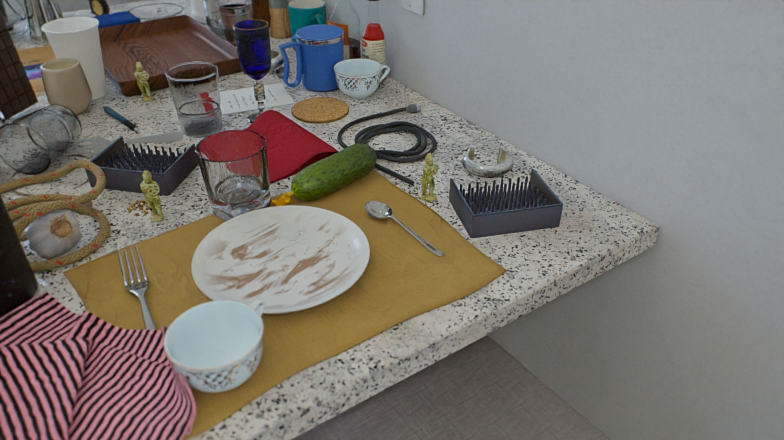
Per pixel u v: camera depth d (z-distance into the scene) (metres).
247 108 1.078
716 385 0.794
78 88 1.027
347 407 0.585
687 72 0.692
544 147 0.917
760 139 0.648
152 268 0.707
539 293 0.691
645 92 0.745
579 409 1.046
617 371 0.939
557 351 1.046
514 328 1.130
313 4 1.324
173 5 1.623
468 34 0.979
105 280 0.688
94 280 0.688
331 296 0.640
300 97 1.121
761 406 0.749
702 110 0.691
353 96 1.103
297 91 1.144
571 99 0.845
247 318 0.580
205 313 0.580
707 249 0.742
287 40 1.388
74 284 0.682
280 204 0.804
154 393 0.552
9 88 1.028
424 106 1.089
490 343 0.966
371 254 0.730
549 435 0.828
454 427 0.838
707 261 0.747
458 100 1.054
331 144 0.968
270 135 0.958
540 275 0.702
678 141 0.729
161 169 0.861
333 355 0.597
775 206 0.657
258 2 1.424
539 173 0.894
